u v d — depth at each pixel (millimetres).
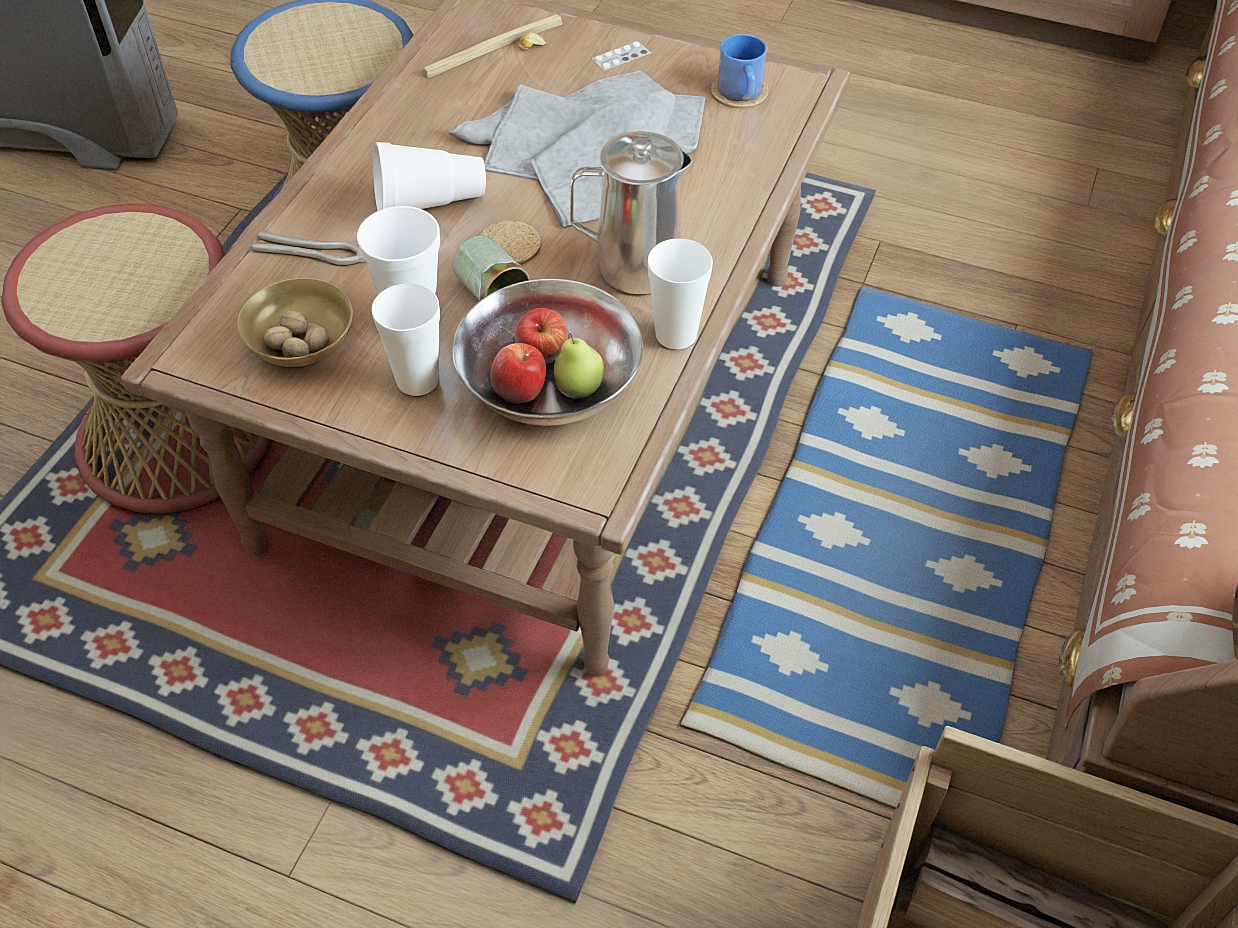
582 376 1631
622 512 1564
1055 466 2158
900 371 2294
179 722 1862
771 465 2169
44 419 2229
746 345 2323
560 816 1775
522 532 1908
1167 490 1584
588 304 1716
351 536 1903
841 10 2994
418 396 1678
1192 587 1473
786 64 2125
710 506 2101
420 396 1678
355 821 1783
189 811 1792
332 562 2039
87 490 2121
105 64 2466
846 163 2655
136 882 1730
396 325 1650
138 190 2601
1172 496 1573
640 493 1582
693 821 1783
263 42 2247
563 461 1612
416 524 1916
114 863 1746
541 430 1643
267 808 1795
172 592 2004
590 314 1720
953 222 2544
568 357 1624
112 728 1870
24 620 1967
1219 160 1984
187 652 1934
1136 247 2500
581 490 1584
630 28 2188
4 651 1934
